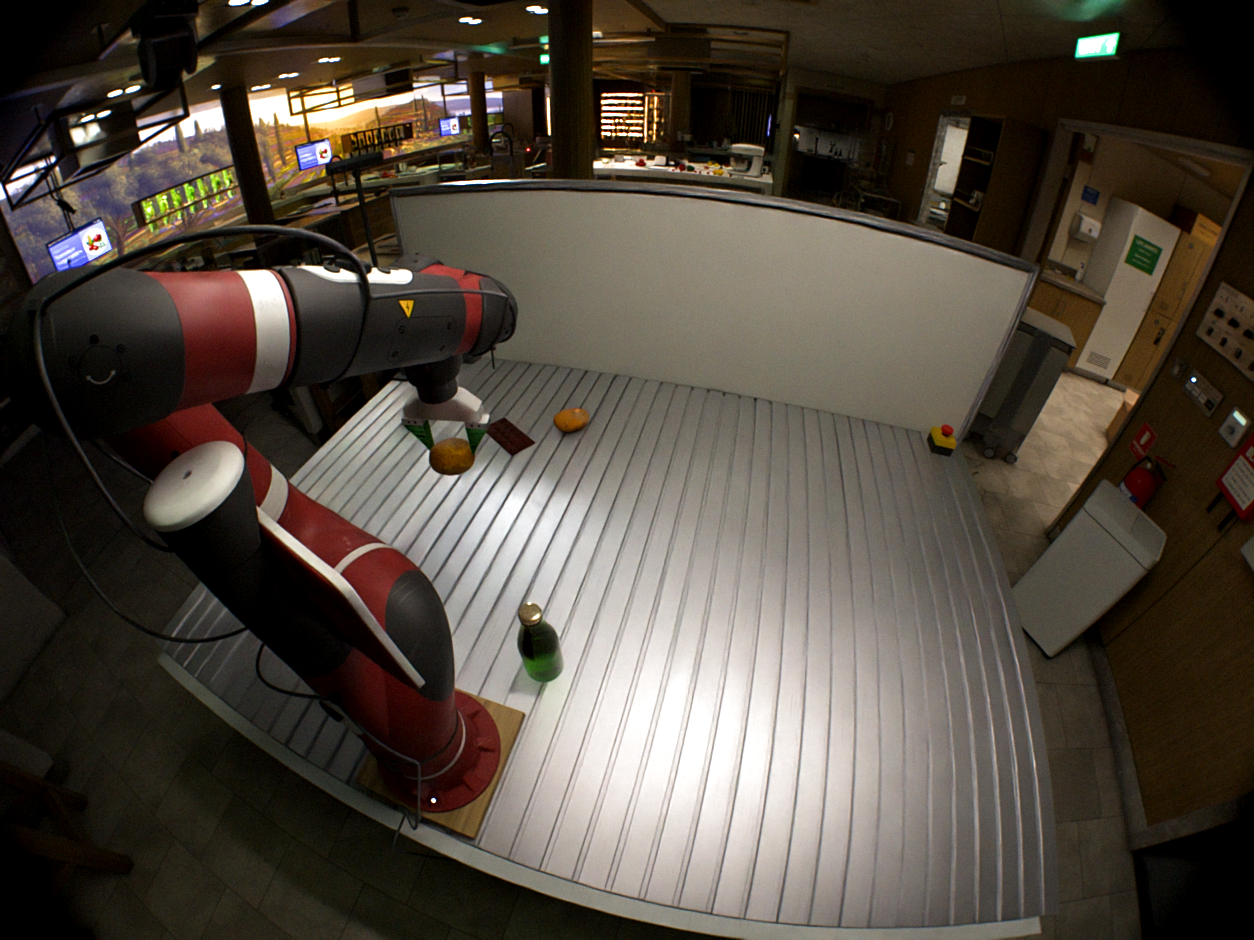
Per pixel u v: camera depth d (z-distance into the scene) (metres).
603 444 1.237
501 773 0.631
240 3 1.149
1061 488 2.233
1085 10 0.877
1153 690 0.985
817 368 1.288
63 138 1.289
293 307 0.262
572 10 2.186
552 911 0.964
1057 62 1.561
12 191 1.858
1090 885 0.740
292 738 0.634
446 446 0.706
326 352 0.292
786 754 0.659
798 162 10.404
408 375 0.610
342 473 1.143
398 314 0.342
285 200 5.337
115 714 1.140
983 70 2.515
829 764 0.640
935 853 0.499
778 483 1.134
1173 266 2.323
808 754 0.656
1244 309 0.720
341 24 2.042
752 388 1.396
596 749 0.675
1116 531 1.113
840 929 0.440
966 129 5.226
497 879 1.024
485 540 0.993
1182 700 0.831
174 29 0.755
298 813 1.077
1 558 1.041
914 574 0.918
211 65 1.869
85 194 2.688
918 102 4.140
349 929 0.837
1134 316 2.804
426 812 0.565
